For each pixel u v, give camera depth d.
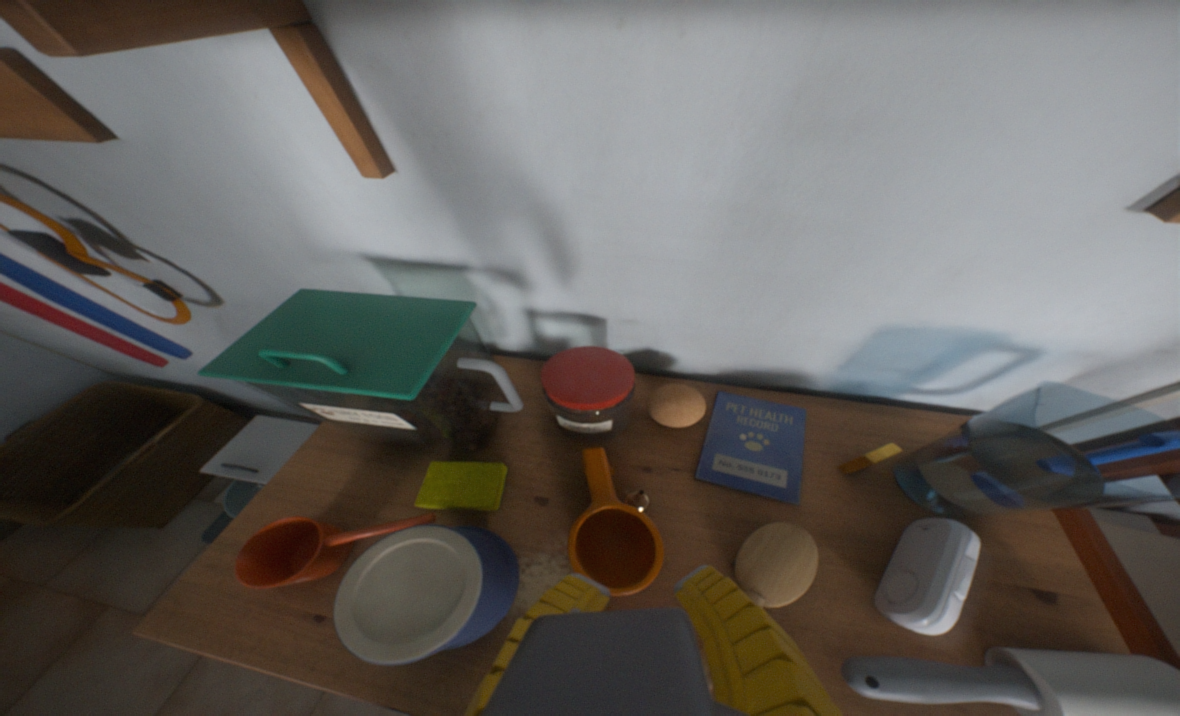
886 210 0.256
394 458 0.429
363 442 0.444
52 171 0.381
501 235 0.344
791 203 0.264
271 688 0.835
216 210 0.388
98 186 0.389
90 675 0.859
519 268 0.381
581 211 0.304
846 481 0.396
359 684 0.294
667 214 0.291
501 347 0.544
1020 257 0.268
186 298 0.595
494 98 0.238
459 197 0.314
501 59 0.218
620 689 0.052
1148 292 0.274
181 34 0.165
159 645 0.894
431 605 0.243
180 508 1.111
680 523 0.371
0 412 1.024
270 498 0.400
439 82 0.236
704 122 0.228
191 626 0.323
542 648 0.064
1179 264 0.252
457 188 0.306
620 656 0.059
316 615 0.326
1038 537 0.354
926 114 0.204
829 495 0.386
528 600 0.330
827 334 0.383
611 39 0.200
